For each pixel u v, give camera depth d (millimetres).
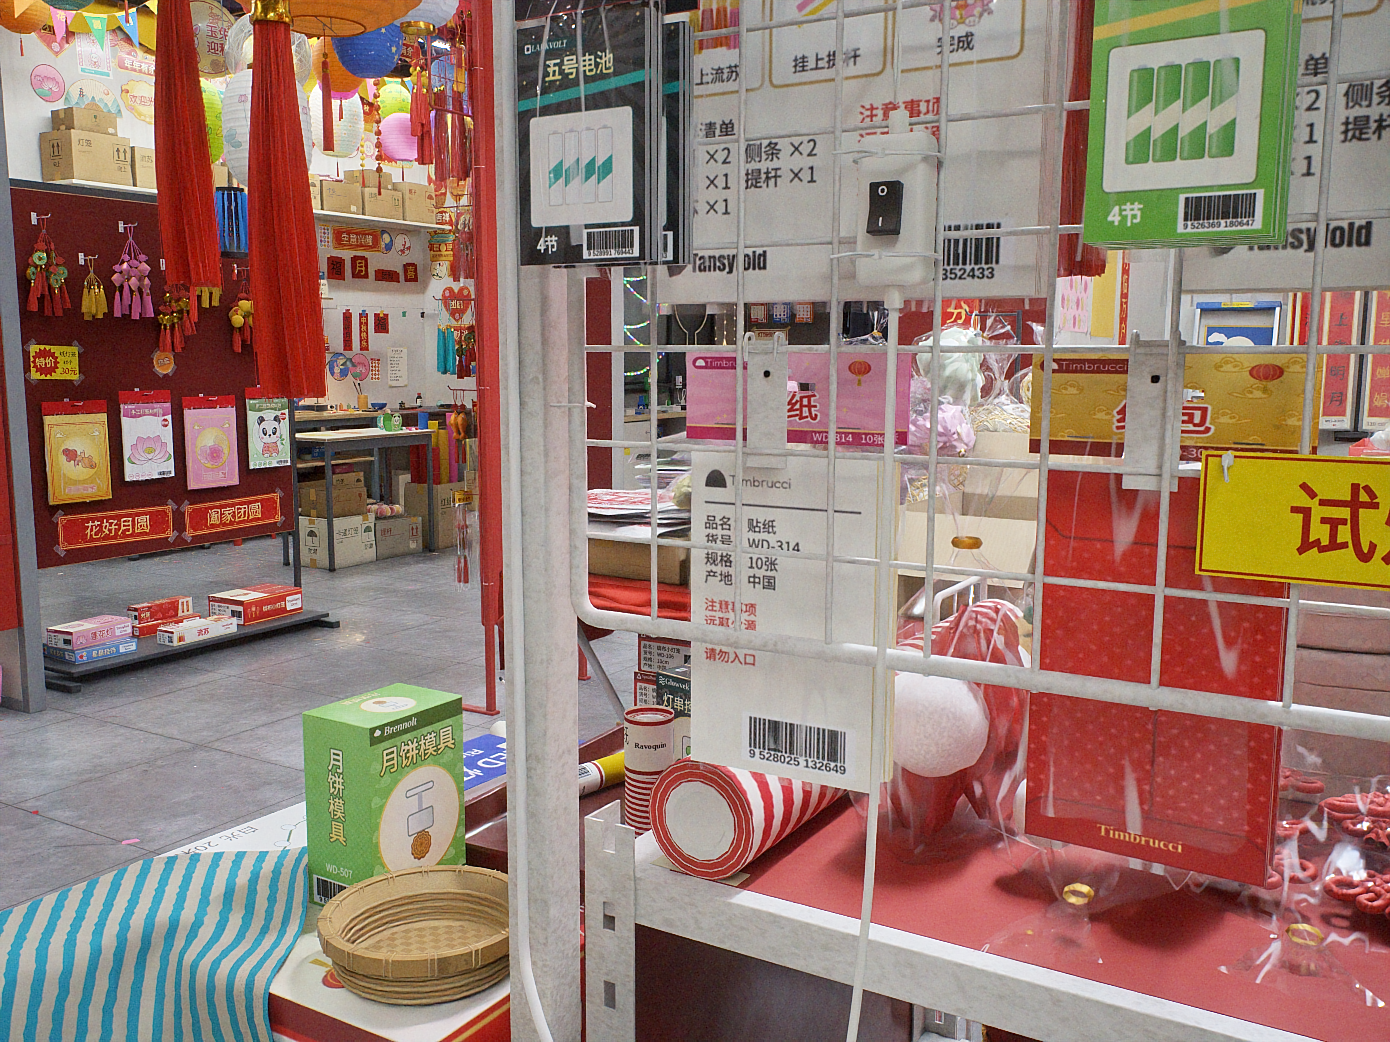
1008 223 558
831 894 714
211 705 4316
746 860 720
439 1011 797
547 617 673
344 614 5786
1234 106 428
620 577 2687
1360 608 483
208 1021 841
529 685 683
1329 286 497
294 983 832
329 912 844
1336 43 462
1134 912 693
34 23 6741
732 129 626
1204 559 503
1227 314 6912
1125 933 668
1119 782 557
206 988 845
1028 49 545
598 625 670
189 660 4934
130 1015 856
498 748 1274
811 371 617
